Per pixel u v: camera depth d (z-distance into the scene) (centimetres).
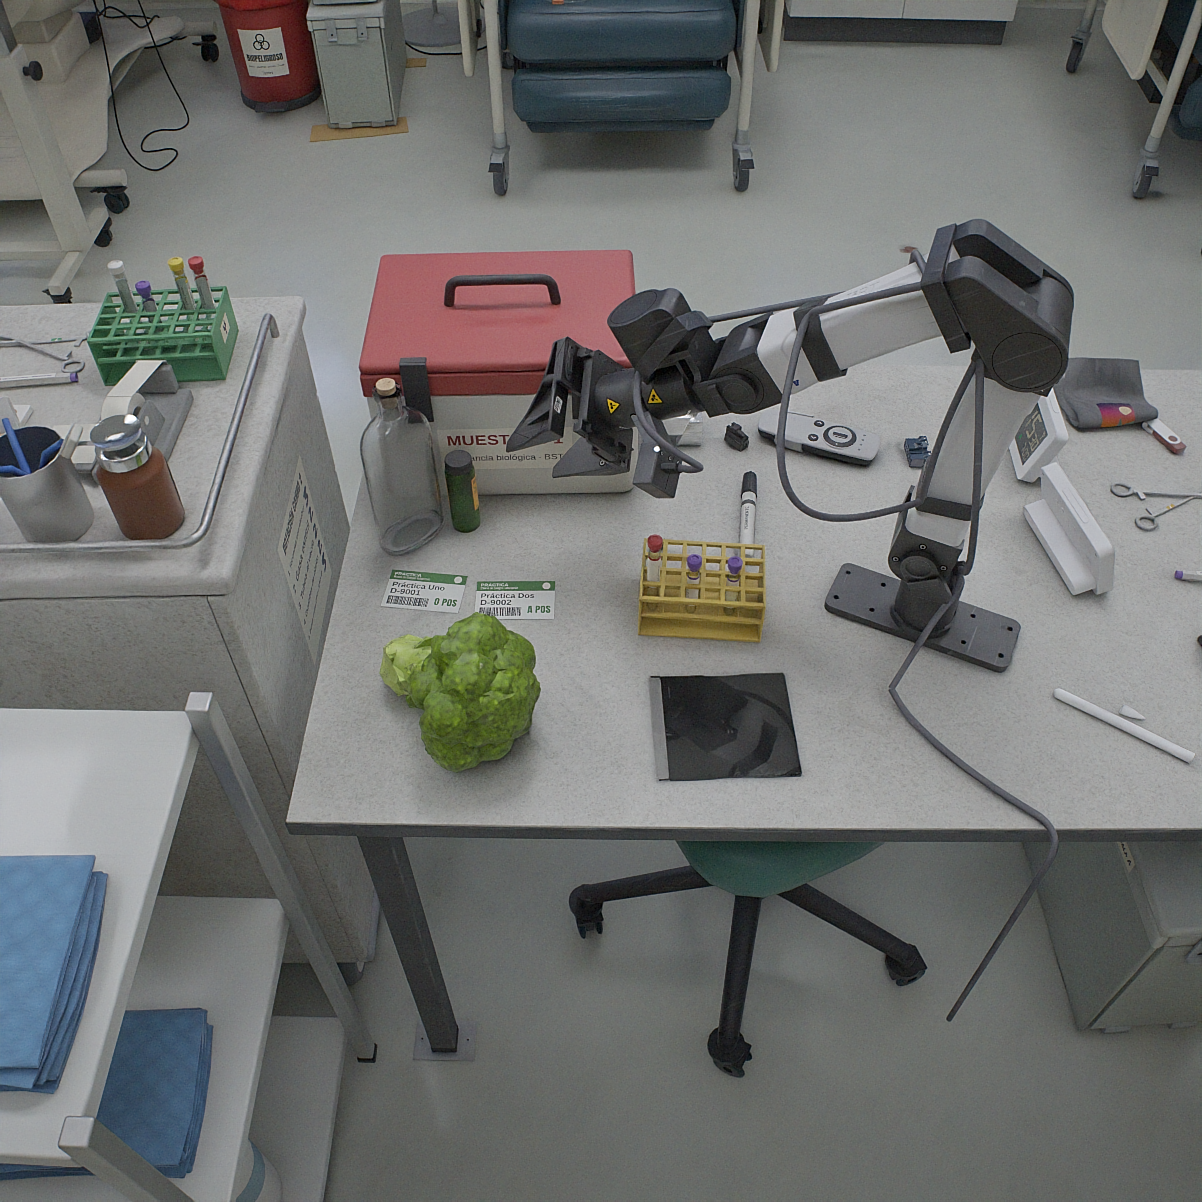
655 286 292.1
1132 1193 150.1
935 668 116.0
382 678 112.8
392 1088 161.0
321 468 138.6
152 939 124.5
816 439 136.2
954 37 389.8
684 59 294.1
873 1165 153.4
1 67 250.7
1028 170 332.0
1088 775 107.3
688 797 106.3
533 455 128.2
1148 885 142.0
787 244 305.0
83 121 321.0
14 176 309.2
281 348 120.6
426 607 121.8
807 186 325.4
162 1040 112.1
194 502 105.1
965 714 112.2
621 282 128.0
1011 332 87.4
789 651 117.6
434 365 118.7
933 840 105.1
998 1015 167.0
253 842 113.5
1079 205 318.8
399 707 113.3
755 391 101.0
